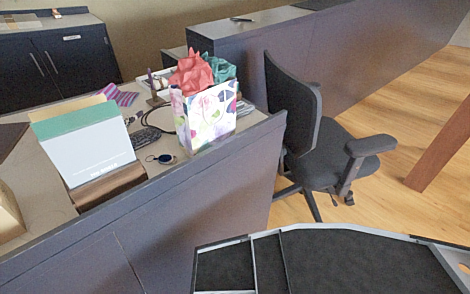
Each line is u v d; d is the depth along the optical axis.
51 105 0.998
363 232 0.781
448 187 1.869
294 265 0.700
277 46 1.406
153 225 0.713
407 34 2.662
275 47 1.399
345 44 1.913
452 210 1.719
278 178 1.904
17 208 0.618
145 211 0.658
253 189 1.032
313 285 0.663
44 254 0.530
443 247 0.749
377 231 0.769
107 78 2.092
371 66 2.484
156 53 2.600
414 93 2.941
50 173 0.723
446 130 1.526
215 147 0.732
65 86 1.931
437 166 1.642
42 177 0.711
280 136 0.952
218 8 2.817
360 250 0.737
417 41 2.992
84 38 1.858
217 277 0.673
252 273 0.682
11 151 0.791
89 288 0.672
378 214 1.675
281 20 1.351
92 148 0.546
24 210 0.631
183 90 0.626
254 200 1.095
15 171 0.729
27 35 1.656
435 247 0.733
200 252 0.724
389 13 2.131
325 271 0.690
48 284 0.577
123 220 0.622
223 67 0.665
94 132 0.530
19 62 1.708
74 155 0.528
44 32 1.697
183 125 0.725
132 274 0.767
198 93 0.640
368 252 0.734
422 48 3.267
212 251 0.726
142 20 2.359
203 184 0.774
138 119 0.934
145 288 0.857
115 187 0.620
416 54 3.241
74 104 0.549
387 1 1.998
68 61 1.865
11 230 0.562
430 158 1.651
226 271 0.685
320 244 0.747
